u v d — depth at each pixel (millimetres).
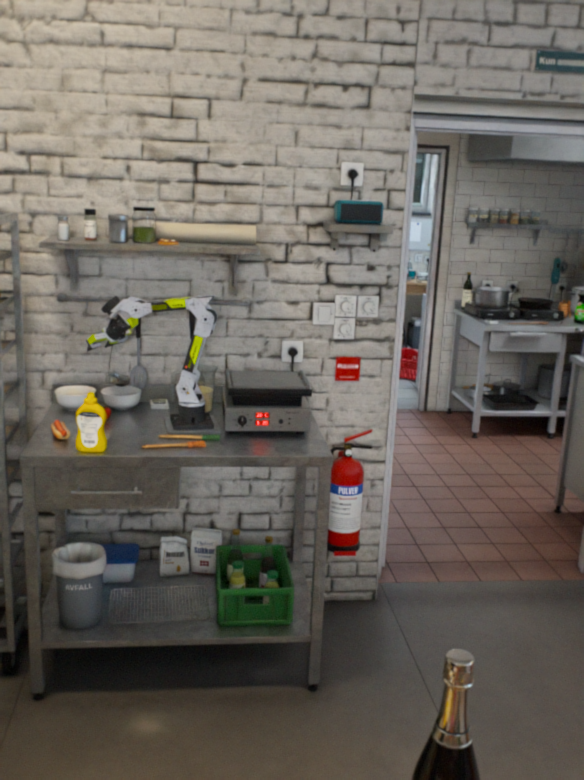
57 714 2764
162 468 2651
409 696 2939
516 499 4825
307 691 2942
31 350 3164
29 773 2492
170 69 2958
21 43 2886
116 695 2876
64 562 2795
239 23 2944
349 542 3332
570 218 6324
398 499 4749
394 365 3527
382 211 3062
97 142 2996
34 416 3231
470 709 2881
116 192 3050
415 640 3298
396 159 3125
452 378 6479
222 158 3052
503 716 2851
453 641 3303
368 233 3191
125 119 2988
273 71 2996
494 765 2609
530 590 3746
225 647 3193
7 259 3064
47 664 3038
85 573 2804
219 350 3242
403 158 3133
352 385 3344
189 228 3005
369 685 2992
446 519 4495
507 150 5334
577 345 6599
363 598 3597
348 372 3320
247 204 3114
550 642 3326
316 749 2647
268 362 3273
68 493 2637
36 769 2509
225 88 2992
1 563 2982
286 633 2891
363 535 3515
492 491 4935
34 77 2916
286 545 3486
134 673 3005
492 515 4577
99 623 2905
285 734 2711
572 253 6397
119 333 2885
